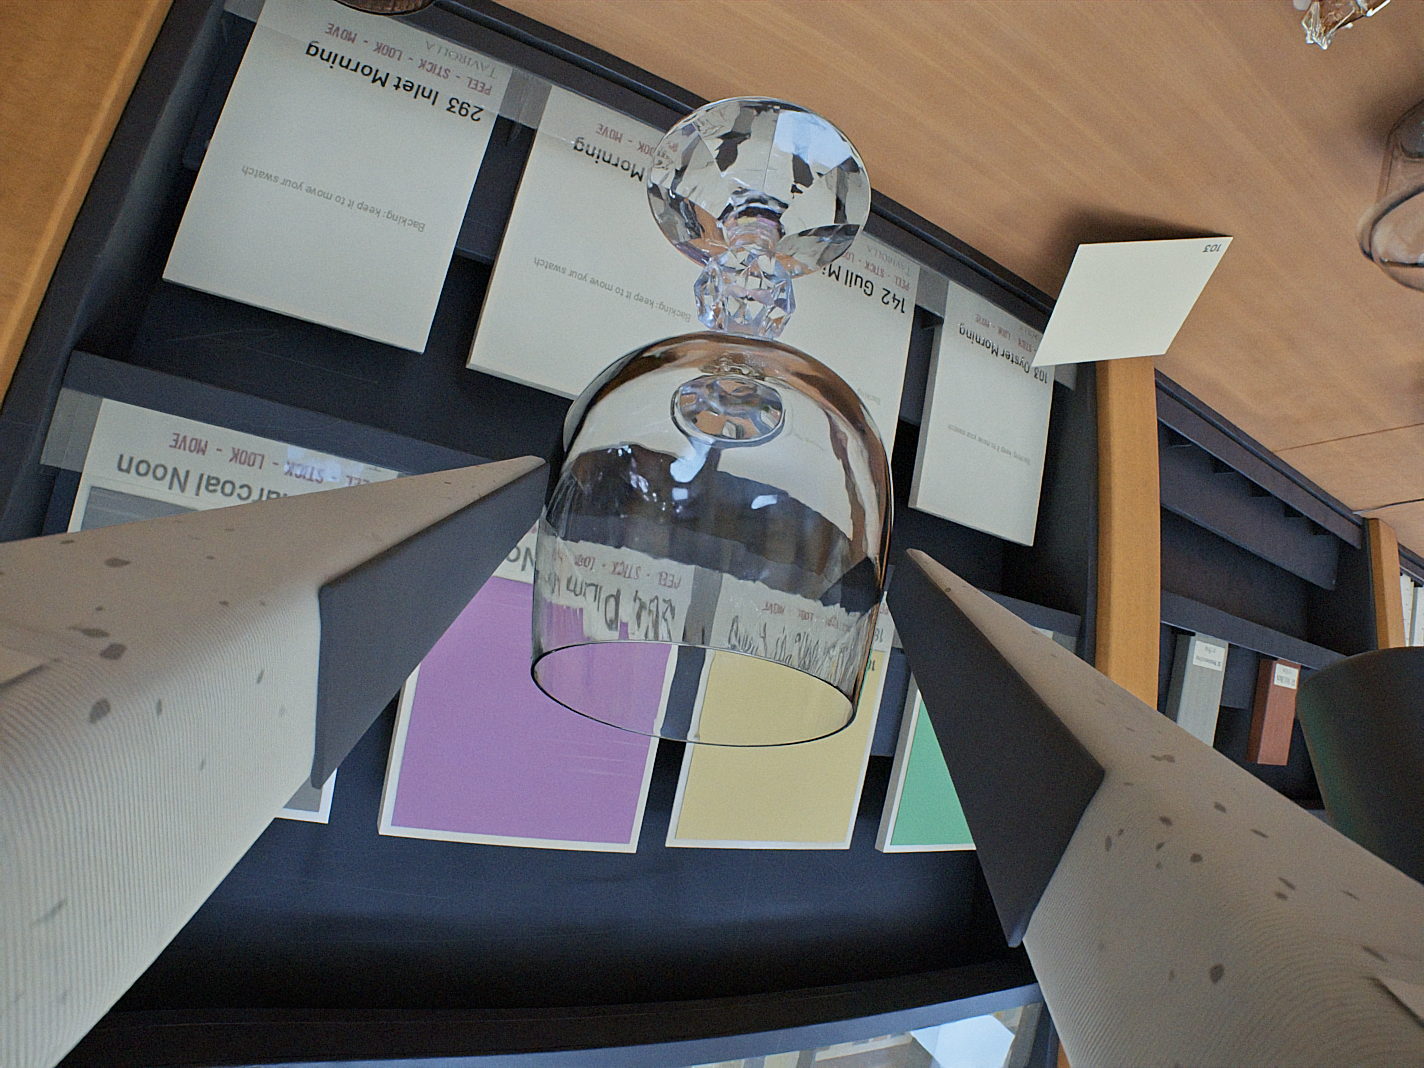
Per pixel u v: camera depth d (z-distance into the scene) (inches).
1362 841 9.79
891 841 19.84
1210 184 17.43
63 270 10.77
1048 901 2.49
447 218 15.86
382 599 2.83
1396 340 22.16
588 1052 13.51
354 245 14.96
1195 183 17.52
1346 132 15.01
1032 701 2.99
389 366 16.81
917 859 22.46
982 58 15.29
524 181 16.38
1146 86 14.99
